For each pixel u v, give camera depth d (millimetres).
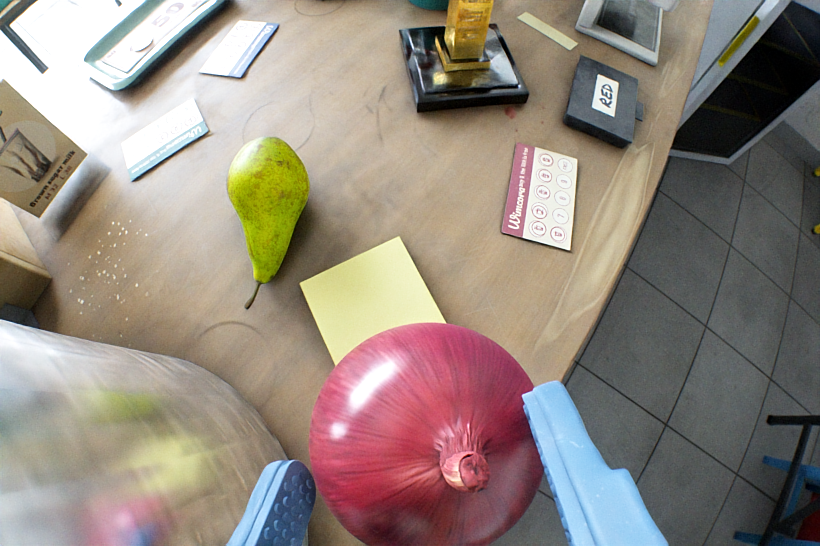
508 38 345
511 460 90
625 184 287
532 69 330
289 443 223
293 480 98
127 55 342
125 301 253
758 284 1180
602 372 1090
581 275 261
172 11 367
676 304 1160
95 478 75
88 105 326
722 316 1141
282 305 254
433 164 291
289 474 99
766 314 1138
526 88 301
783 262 1212
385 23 351
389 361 102
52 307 250
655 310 1154
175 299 254
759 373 1063
